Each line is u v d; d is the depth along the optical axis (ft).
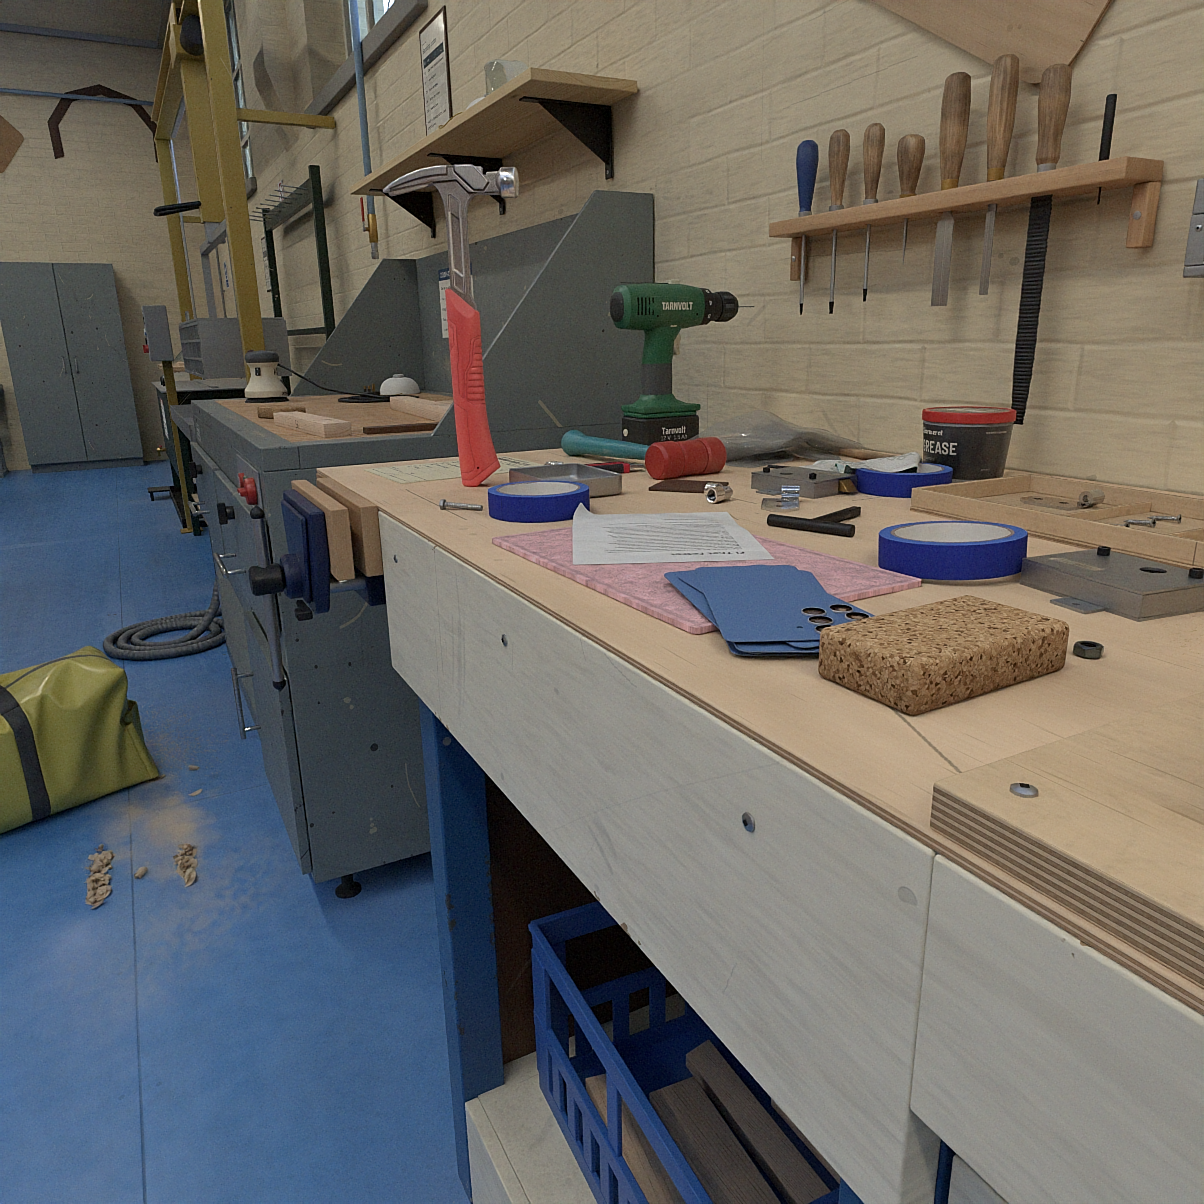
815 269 4.366
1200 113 2.775
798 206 4.405
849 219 3.838
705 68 4.885
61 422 25.604
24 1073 4.467
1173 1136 0.784
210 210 13.809
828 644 1.411
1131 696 1.350
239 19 17.081
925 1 3.556
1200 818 0.902
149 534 17.140
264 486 4.847
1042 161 3.098
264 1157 3.981
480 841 3.317
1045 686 1.394
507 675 2.137
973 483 2.843
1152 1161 0.806
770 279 4.669
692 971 1.530
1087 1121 0.862
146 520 18.517
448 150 7.024
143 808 7.002
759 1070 1.384
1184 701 1.183
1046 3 3.124
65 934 5.518
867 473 3.047
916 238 3.803
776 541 2.338
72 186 25.539
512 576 2.099
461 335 3.215
